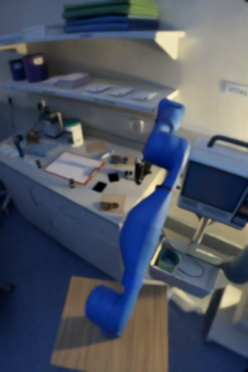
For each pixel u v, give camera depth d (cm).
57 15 98.1
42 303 139.6
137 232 43.2
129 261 42.7
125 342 60.3
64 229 137.2
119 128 120.0
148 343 59.8
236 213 59.5
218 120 90.2
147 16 66.6
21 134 153.0
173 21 73.1
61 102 133.6
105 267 139.4
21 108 176.9
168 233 167.8
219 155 56.2
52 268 161.7
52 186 106.0
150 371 53.2
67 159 123.3
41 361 109.6
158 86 96.5
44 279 154.2
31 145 139.0
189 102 92.9
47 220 147.7
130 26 60.9
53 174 113.5
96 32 65.7
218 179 55.4
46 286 149.8
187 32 73.3
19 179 129.0
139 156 124.1
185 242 162.3
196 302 137.6
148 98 79.8
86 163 119.5
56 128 141.0
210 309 132.7
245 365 100.7
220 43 69.3
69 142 133.0
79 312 68.1
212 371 102.0
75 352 57.8
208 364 105.7
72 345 59.5
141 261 42.6
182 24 72.1
